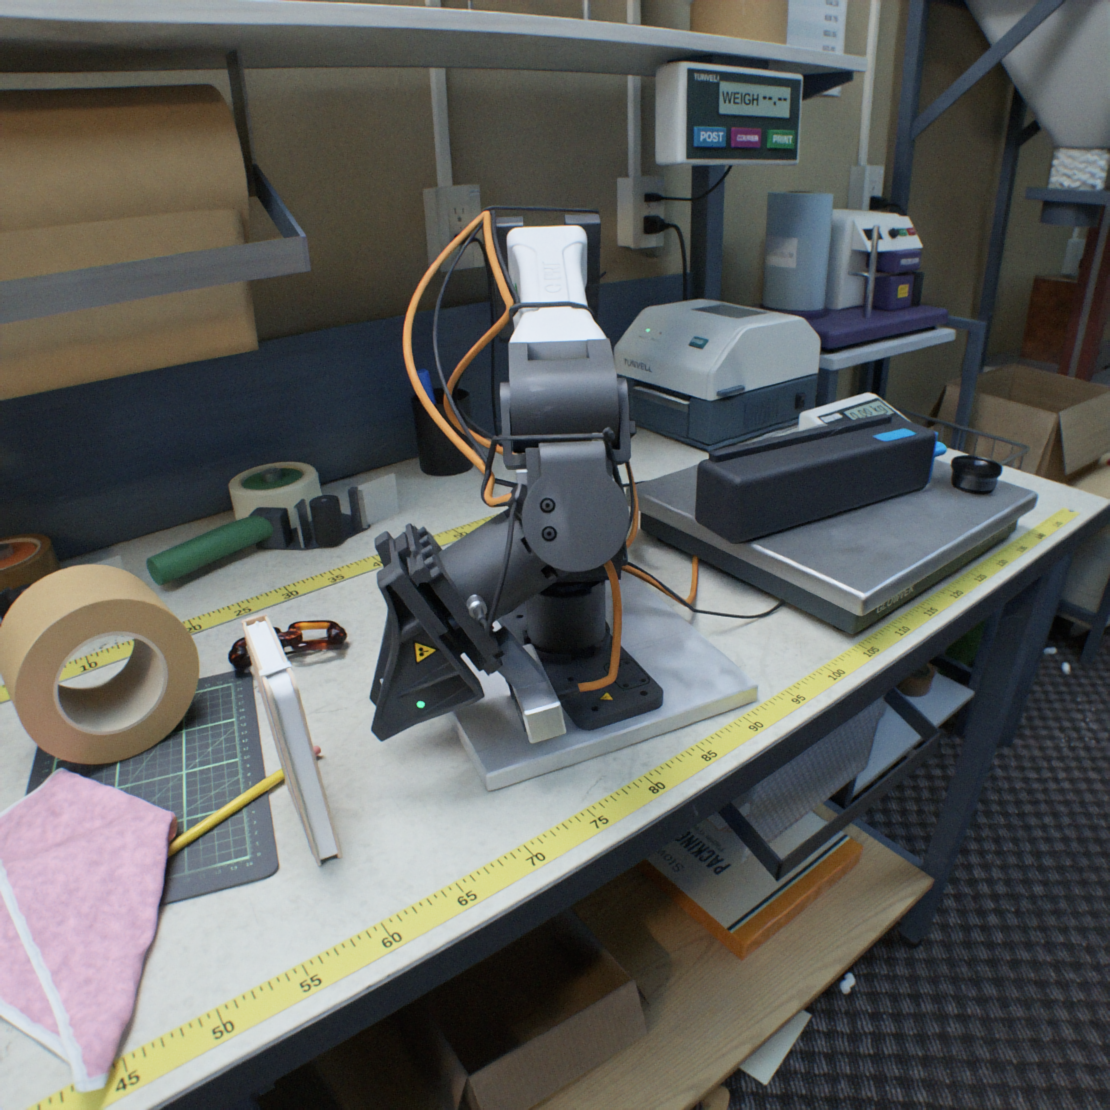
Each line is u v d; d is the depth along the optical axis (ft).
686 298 4.043
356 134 3.131
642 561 2.672
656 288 4.094
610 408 1.587
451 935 1.407
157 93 1.989
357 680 2.126
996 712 3.528
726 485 2.270
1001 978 4.184
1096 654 6.945
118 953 1.325
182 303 2.137
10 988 1.256
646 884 4.219
